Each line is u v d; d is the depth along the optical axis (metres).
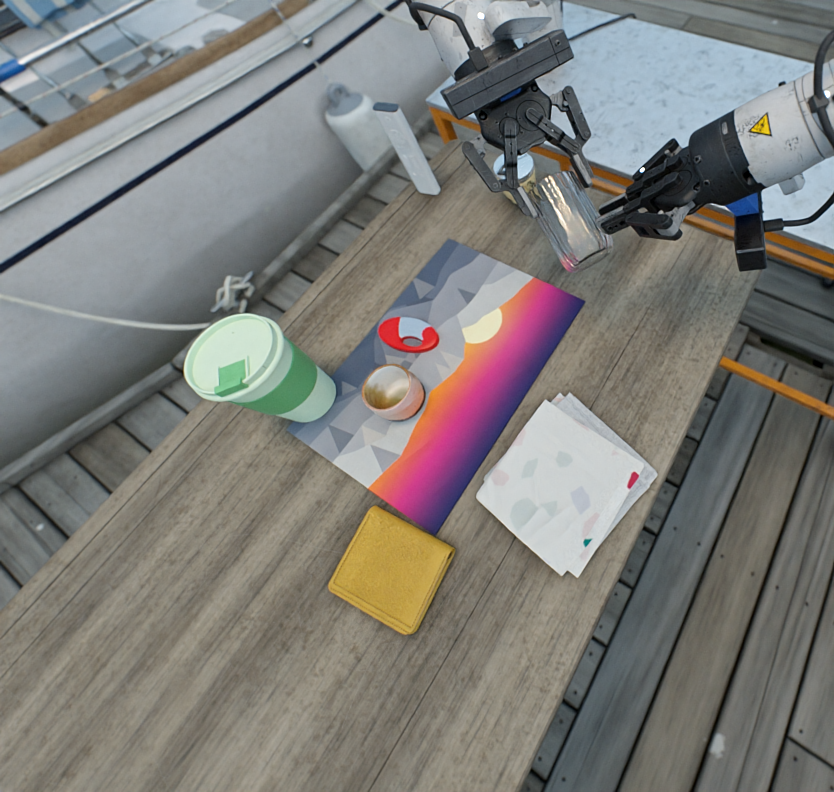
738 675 1.156
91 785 0.478
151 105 1.616
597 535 0.547
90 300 1.782
